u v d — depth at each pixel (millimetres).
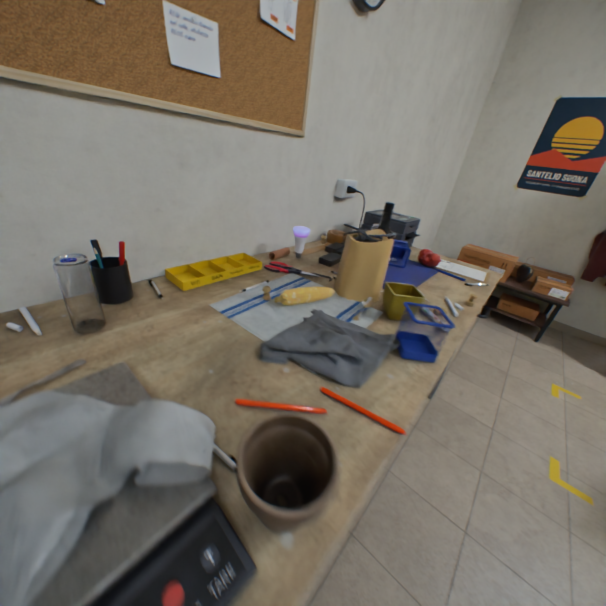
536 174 2457
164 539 270
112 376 419
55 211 612
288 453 357
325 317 721
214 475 362
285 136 1002
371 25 1097
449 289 1032
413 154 1861
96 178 643
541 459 1393
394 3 1144
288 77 900
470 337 2351
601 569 1018
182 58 660
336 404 490
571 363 2189
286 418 344
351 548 982
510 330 2546
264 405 461
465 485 1230
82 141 599
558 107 2256
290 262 1078
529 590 940
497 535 1073
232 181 914
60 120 562
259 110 870
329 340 611
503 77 2419
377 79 1260
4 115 506
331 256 1127
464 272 1218
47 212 603
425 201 2427
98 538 254
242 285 854
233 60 752
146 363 521
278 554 300
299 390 508
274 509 251
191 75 692
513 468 1331
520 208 2597
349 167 1374
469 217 2890
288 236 1238
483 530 1083
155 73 637
